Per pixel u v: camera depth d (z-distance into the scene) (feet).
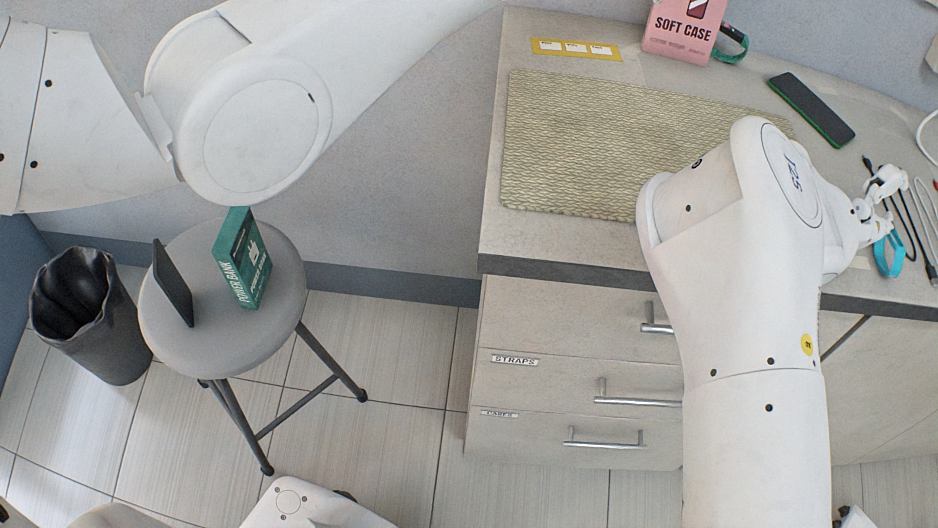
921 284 1.651
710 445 0.756
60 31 0.635
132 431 4.115
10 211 0.640
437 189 3.680
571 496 3.995
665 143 1.950
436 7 0.944
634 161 1.889
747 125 0.874
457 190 3.667
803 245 0.815
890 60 2.198
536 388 2.703
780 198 0.809
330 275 4.714
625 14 2.435
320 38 0.836
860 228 1.209
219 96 0.765
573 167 1.859
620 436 3.221
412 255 4.334
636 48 2.318
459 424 4.315
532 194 1.787
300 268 3.172
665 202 1.024
